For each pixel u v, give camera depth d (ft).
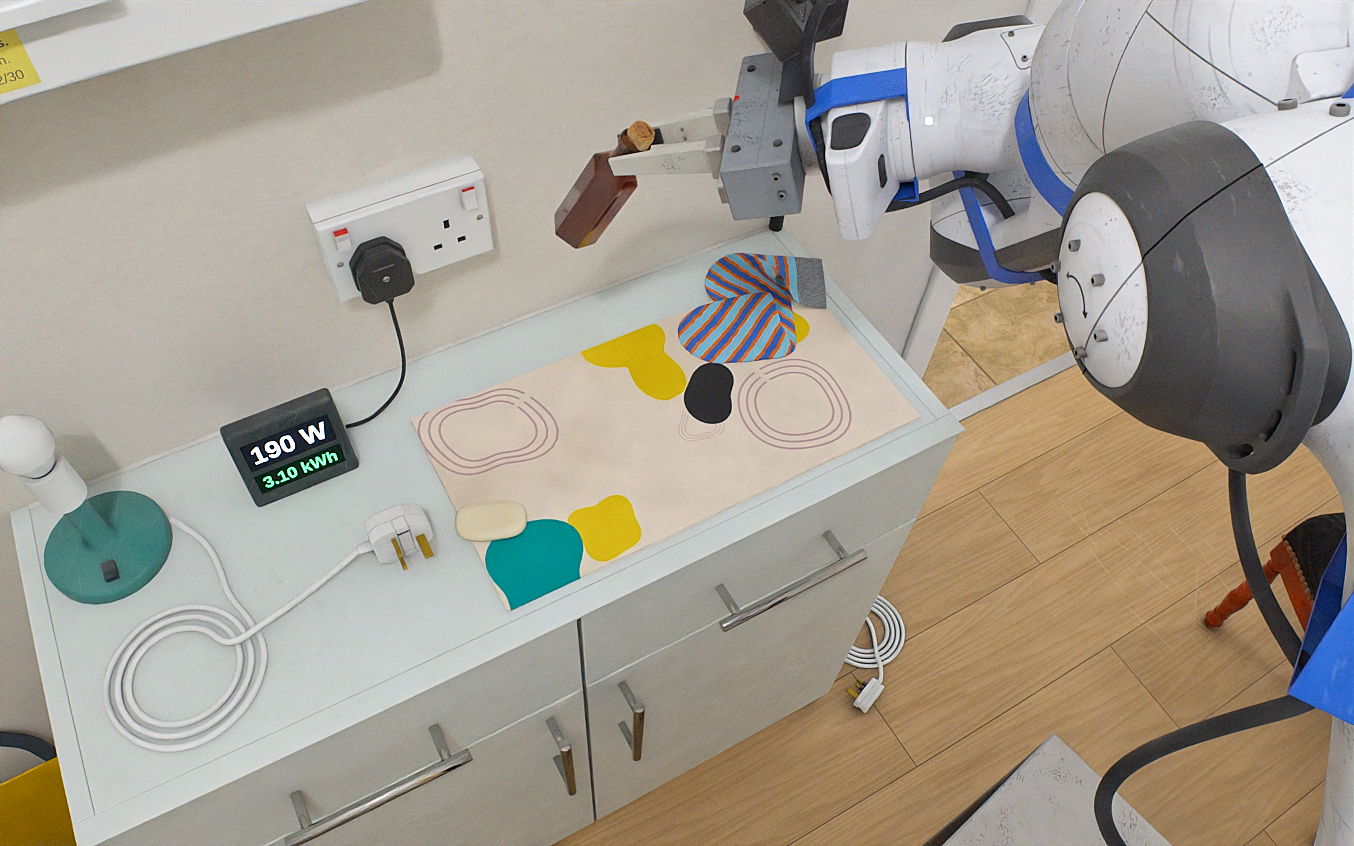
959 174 2.132
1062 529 6.049
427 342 3.203
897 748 5.196
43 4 1.559
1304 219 0.907
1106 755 5.201
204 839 2.587
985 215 2.148
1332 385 0.908
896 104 1.892
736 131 2.035
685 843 4.869
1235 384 0.937
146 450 2.919
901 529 3.603
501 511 2.818
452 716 2.797
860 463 3.026
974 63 1.847
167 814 2.367
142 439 2.878
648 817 4.940
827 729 5.247
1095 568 5.891
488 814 3.699
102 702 2.482
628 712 3.601
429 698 2.624
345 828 3.053
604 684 3.238
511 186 2.884
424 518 2.716
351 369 3.116
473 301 3.169
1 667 3.310
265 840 2.804
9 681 3.389
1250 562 1.205
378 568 2.751
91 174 2.195
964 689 5.406
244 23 1.808
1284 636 1.045
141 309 2.540
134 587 2.656
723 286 3.436
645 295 3.415
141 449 2.906
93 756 2.398
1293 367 0.903
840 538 3.330
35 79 1.682
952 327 7.028
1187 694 5.421
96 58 1.713
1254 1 1.067
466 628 2.654
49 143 2.090
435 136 2.614
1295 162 0.931
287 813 2.733
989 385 6.720
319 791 2.728
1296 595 4.838
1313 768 5.175
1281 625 1.066
